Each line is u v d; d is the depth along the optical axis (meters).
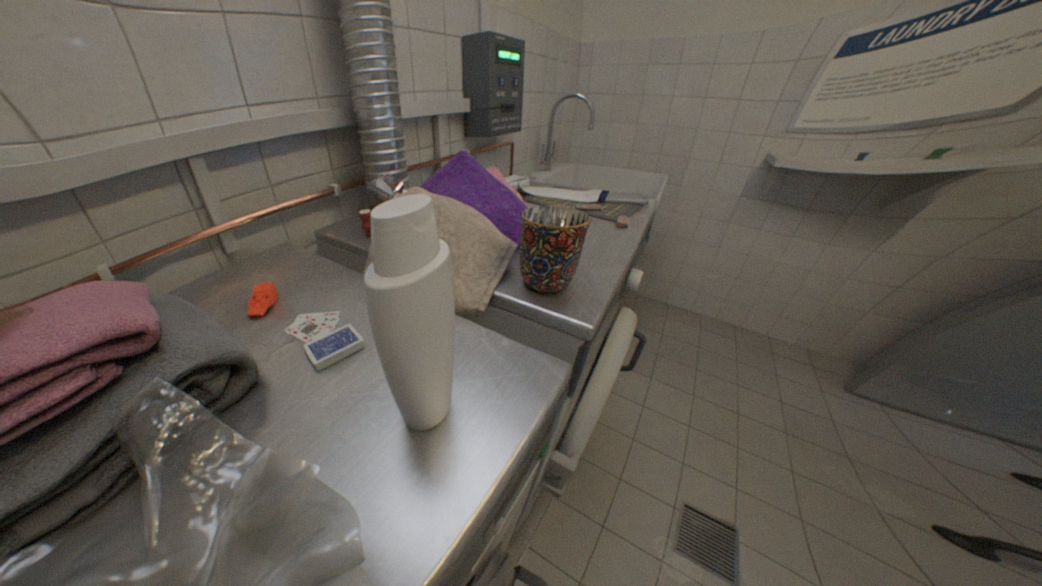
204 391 0.240
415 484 0.193
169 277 0.490
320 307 0.379
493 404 0.242
